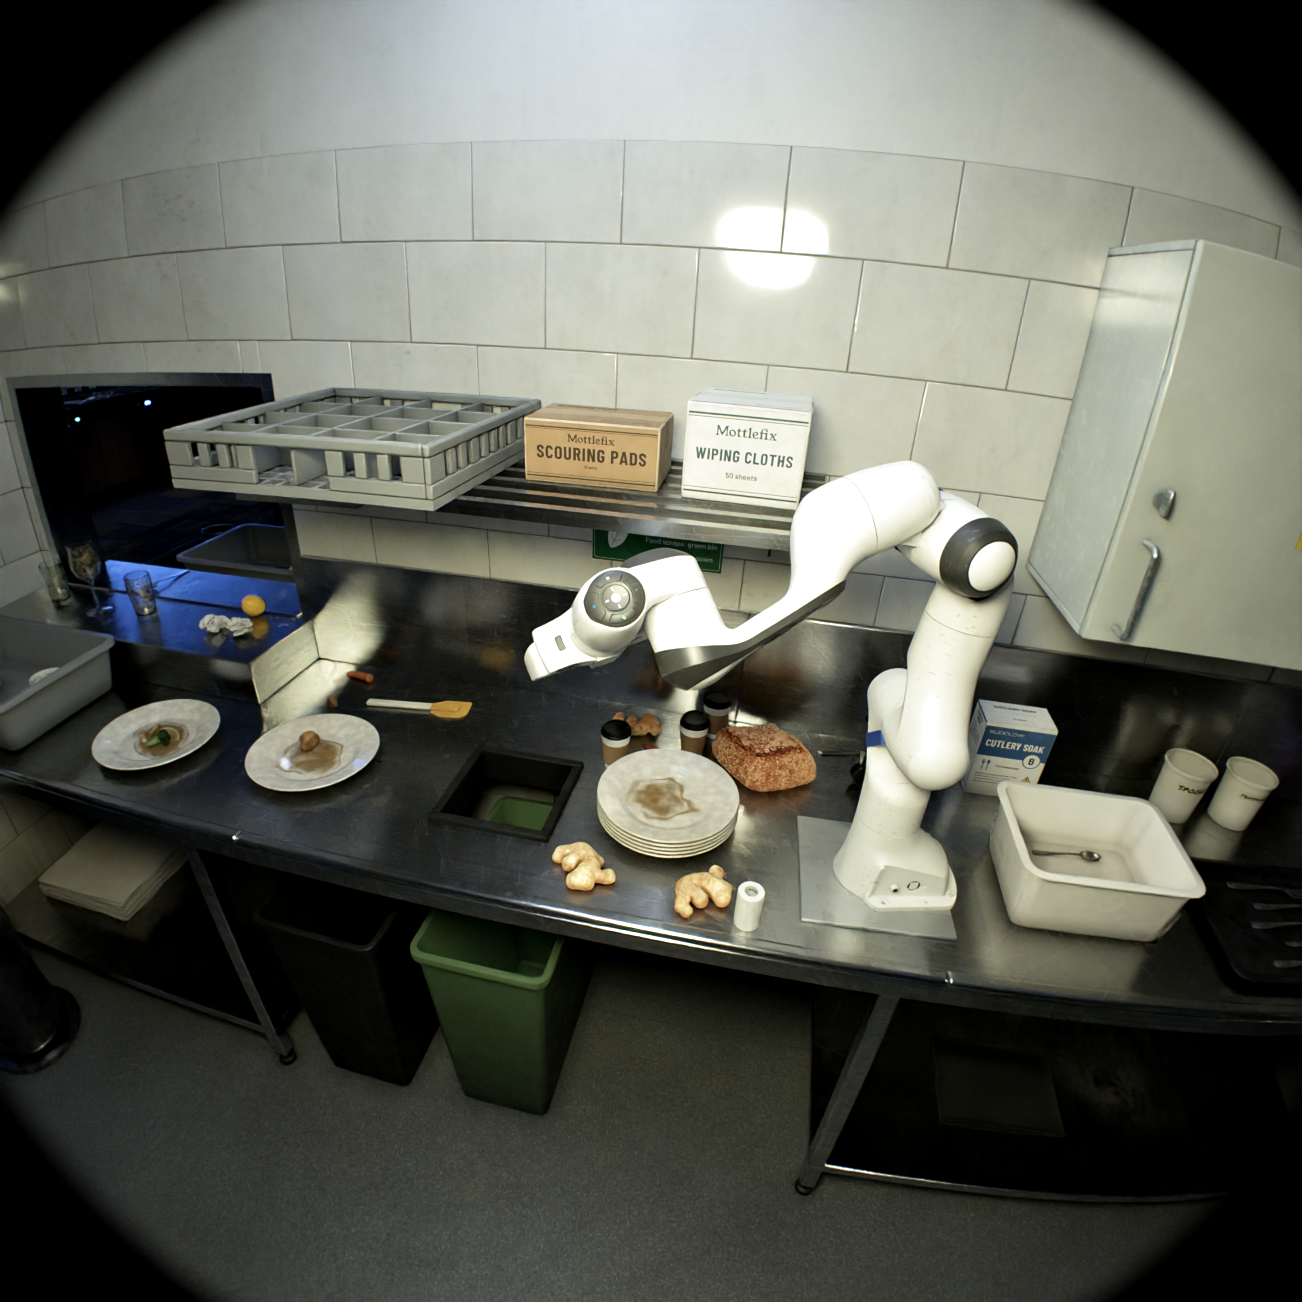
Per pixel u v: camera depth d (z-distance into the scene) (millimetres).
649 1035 1893
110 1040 1701
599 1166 1570
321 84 1208
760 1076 1798
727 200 1201
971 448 1322
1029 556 1385
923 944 1134
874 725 1140
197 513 5692
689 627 827
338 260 1375
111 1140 1457
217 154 1302
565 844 1301
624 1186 1532
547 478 1218
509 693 1760
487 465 1209
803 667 1595
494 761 1534
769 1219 1476
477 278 1346
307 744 1480
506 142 1215
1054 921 1141
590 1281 1343
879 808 1139
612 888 1213
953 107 1058
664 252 1263
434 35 1139
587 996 1992
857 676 1579
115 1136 1469
